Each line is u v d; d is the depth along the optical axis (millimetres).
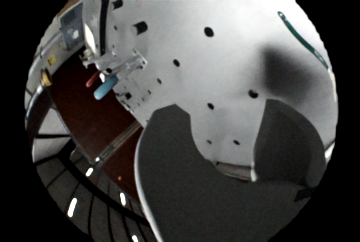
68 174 6637
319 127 106
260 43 124
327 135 90
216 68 199
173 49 232
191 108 326
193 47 200
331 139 77
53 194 2489
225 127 282
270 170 77
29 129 1349
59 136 5440
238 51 153
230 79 194
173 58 249
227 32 145
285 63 114
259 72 151
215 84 223
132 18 237
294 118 58
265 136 89
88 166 12362
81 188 6800
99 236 2827
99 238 2556
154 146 55
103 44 428
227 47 161
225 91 218
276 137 73
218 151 379
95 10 307
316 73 82
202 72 225
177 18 176
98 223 4336
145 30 233
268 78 146
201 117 322
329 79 61
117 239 3893
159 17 195
